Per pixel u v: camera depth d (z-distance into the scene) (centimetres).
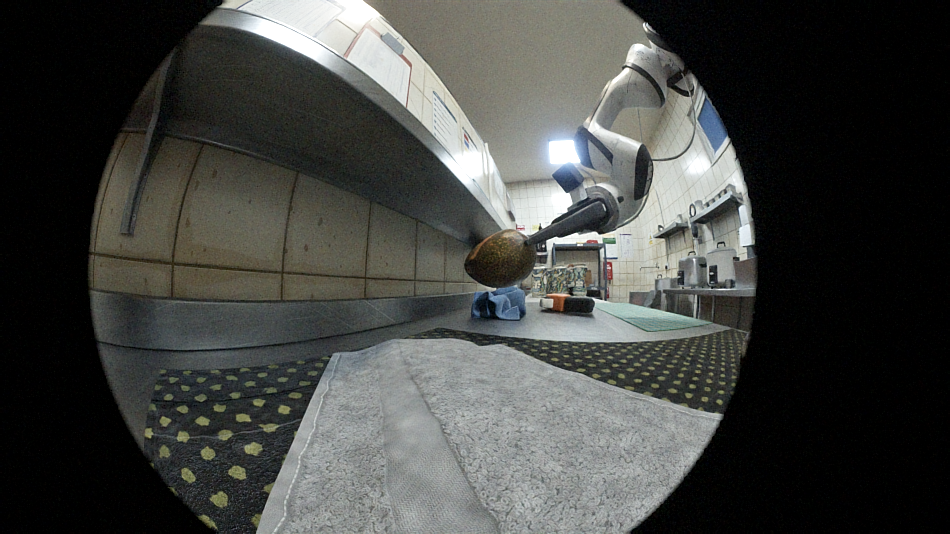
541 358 17.7
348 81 10.7
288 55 6.4
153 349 5.7
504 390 9.0
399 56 39.3
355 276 34.4
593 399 8.1
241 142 15.2
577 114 149.8
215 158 13.4
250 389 8.7
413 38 96.6
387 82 36.3
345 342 23.9
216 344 12.6
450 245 65.7
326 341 23.3
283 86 10.7
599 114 22.8
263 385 9.7
